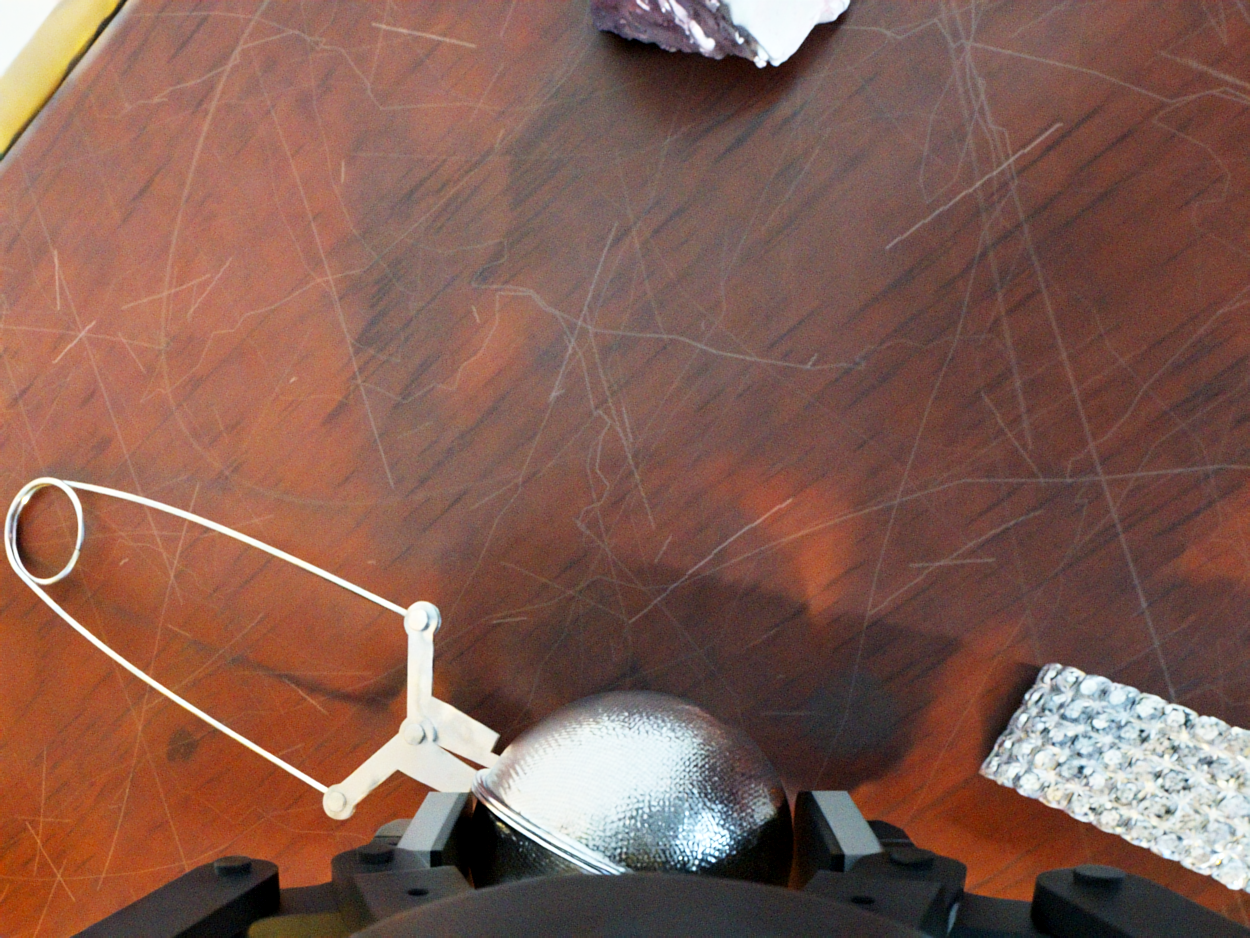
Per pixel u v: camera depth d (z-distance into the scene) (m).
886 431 0.195
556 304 0.213
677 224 0.203
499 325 0.217
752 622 0.208
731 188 0.198
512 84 0.209
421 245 0.220
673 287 0.204
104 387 0.252
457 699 0.232
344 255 0.226
